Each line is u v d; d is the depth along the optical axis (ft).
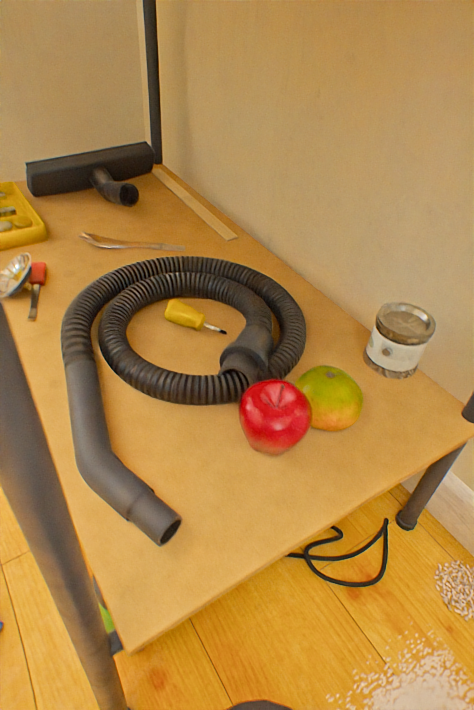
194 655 2.041
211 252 2.751
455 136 1.835
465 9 1.698
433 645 2.135
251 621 2.147
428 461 1.778
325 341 2.236
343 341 2.244
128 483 1.493
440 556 2.422
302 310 2.401
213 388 1.824
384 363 2.048
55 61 3.440
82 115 3.734
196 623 2.127
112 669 1.382
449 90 1.803
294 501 1.619
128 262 2.618
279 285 2.349
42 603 2.152
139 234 2.842
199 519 1.550
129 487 1.483
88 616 1.078
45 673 1.974
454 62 1.763
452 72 1.777
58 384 1.937
